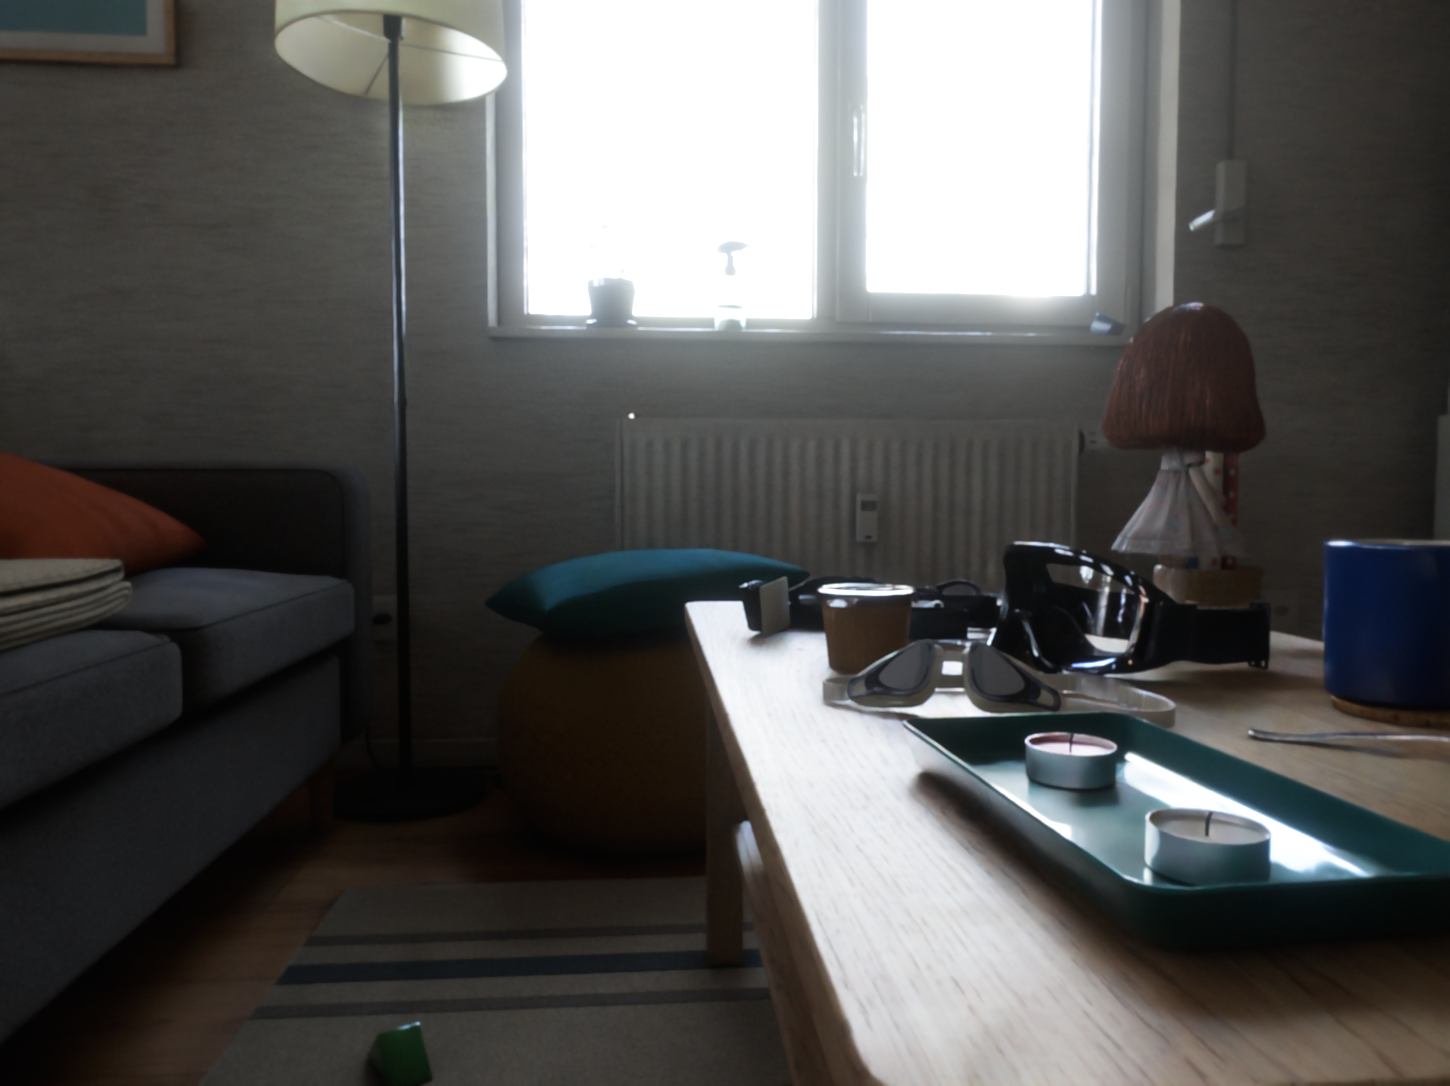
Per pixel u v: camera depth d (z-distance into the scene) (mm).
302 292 1972
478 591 2031
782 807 426
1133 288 2245
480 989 1117
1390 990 270
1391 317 2156
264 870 1480
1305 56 2110
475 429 2013
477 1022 1047
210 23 1931
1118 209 2212
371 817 1694
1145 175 2227
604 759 1453
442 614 2028
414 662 2028
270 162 1954
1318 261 2136
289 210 1961
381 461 2001
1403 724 577
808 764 493
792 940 336
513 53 2109
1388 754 513
